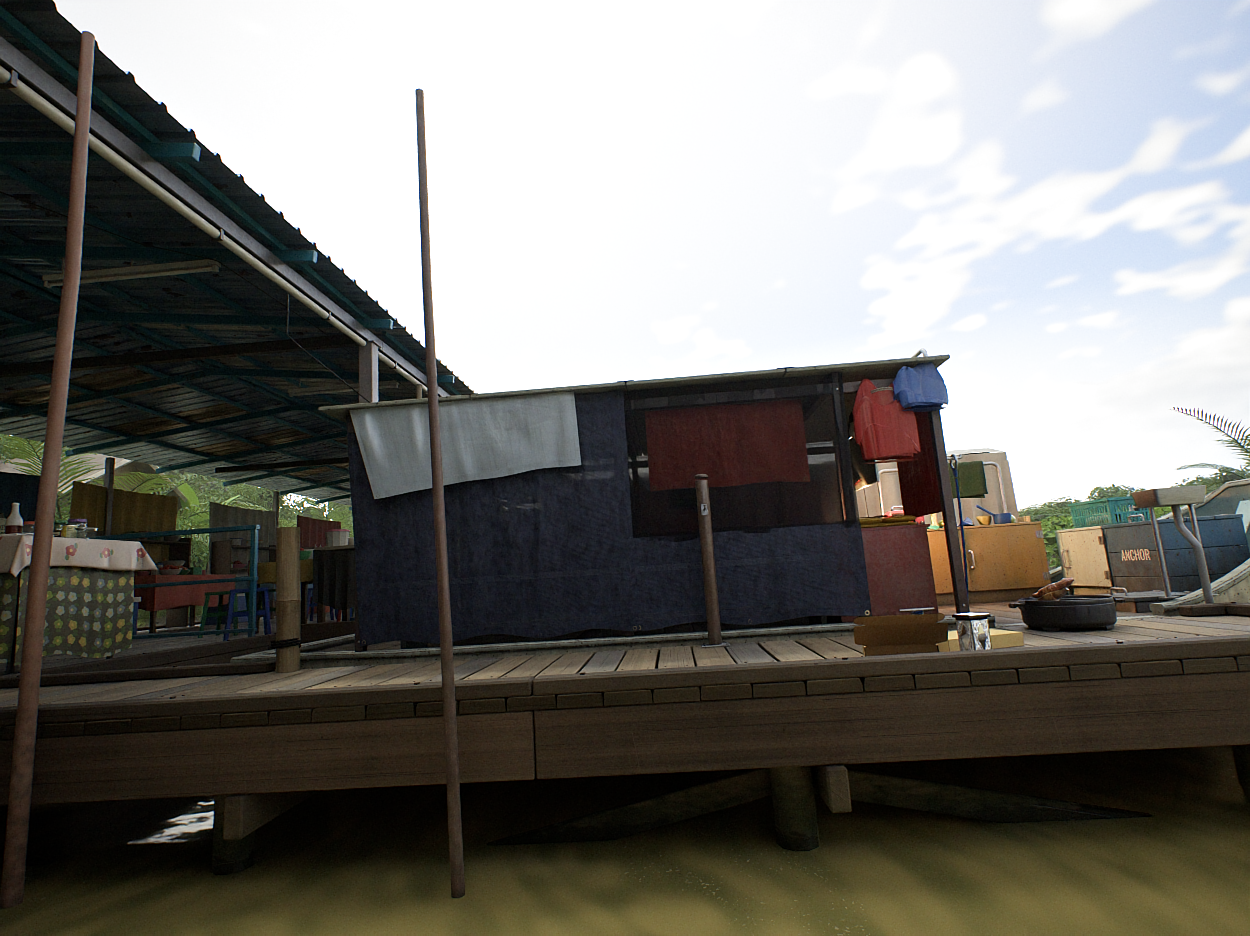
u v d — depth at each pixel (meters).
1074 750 1.837
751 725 1.905
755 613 3.077
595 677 1.954
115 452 9.593
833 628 3.029
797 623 3.770
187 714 2.023
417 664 2.992
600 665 2.553
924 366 3.183
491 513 3.253
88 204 4.021
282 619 3.047
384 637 3.219
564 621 3.143
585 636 3.845
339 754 1.972
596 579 3.155
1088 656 1.869
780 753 1.888
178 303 5.578
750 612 3.078
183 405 8.378
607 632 3.282
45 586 2.066
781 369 3.189
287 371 7.226
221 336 6.357
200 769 1.993
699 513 3.023
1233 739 1.814
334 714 1.990
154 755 2.009
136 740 2.020
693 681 1.932
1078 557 4.189
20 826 1.936
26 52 2.786
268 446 10.497
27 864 2.202
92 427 8.396
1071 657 1.872
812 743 1.886
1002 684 1.880
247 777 1.979
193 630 8.539
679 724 1.919
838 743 1.881
